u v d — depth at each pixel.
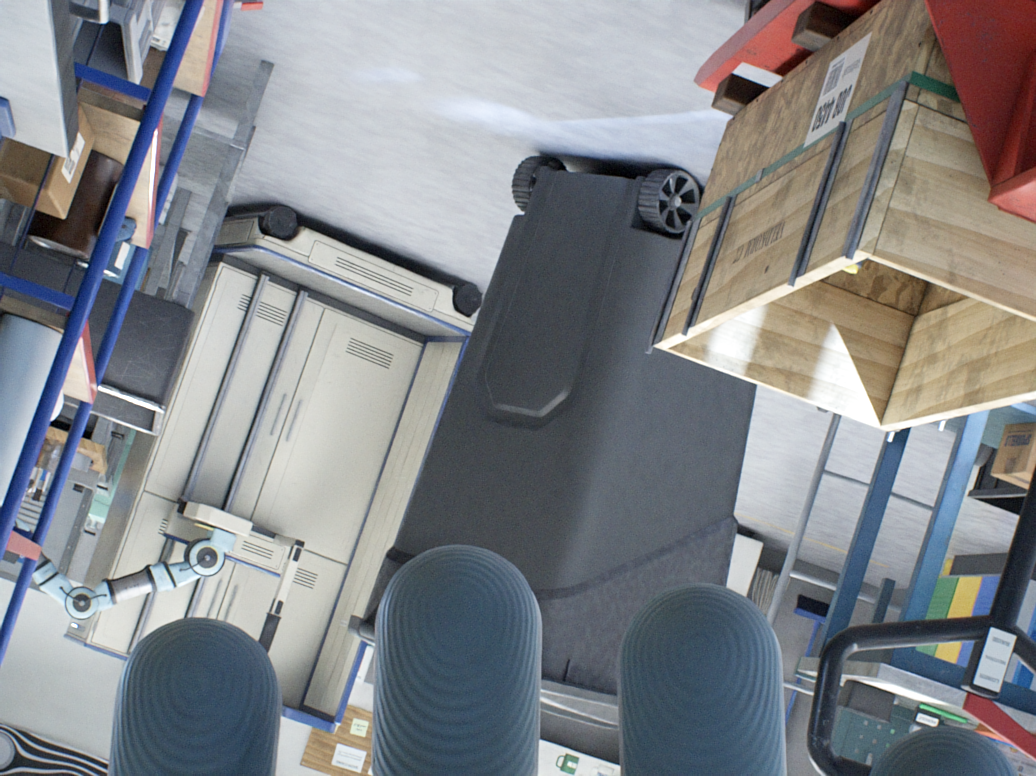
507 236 5.759
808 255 3.191
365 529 8.033
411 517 5.686
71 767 12.092
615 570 5.437
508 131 5.705
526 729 0.208
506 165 6.060
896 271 4.160
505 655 0.207
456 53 5.175
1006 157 2.911
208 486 7.848
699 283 3.839
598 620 5.397
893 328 4.145
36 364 3.347
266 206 7.756
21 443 3.352
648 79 4.881
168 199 6.338
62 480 4.517
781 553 12.759
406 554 5.658
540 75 5.125
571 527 5.370
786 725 12.625
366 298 7.796
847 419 8.031
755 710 0.199
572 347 5.502
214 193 5.767
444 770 0.204
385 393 8.097
